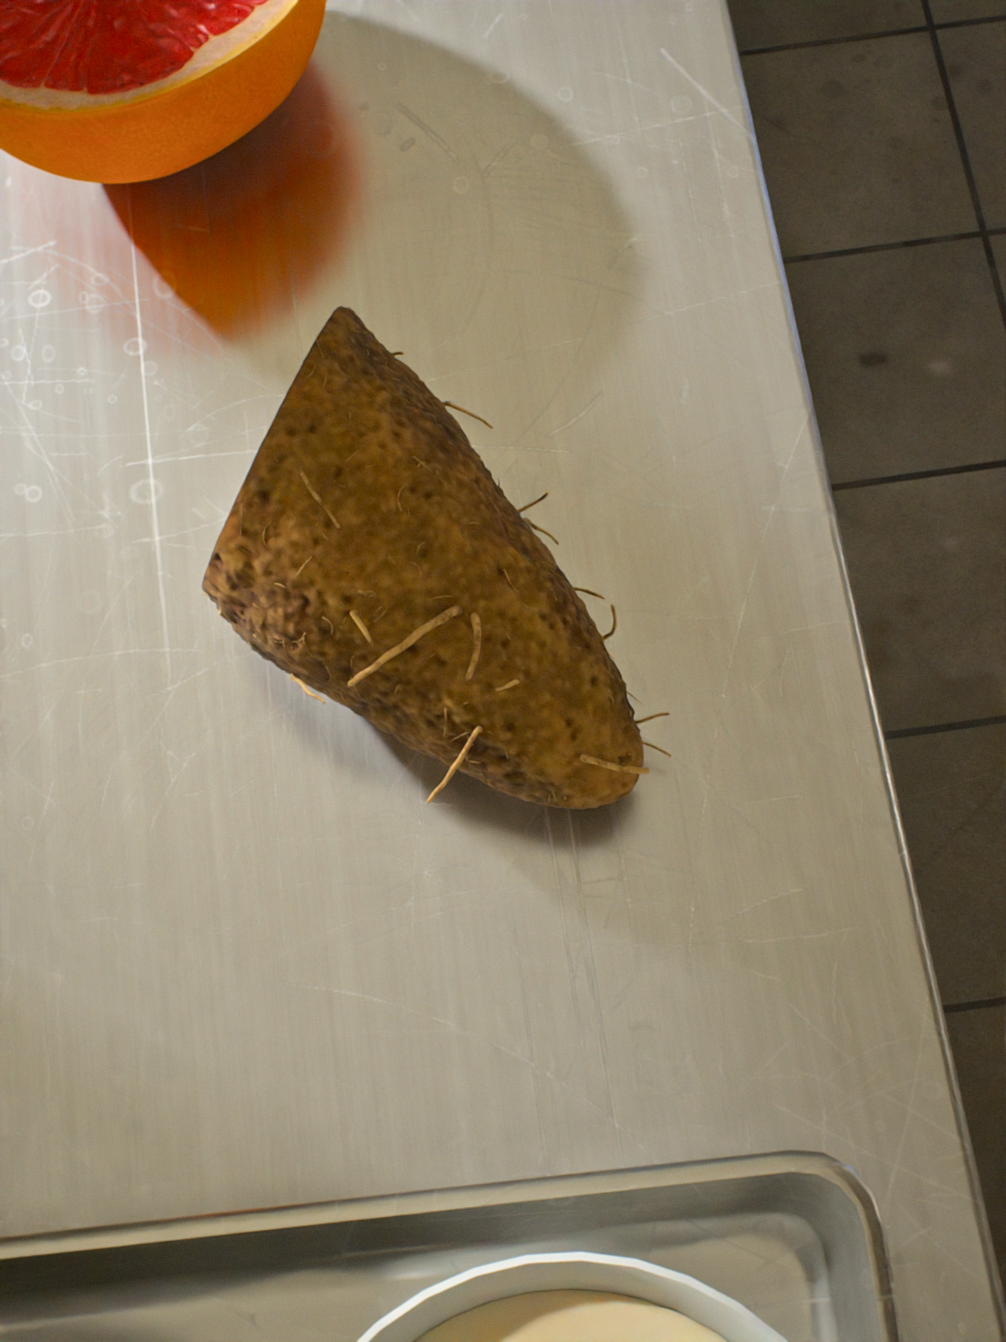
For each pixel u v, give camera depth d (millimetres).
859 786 443
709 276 490
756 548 464
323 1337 405
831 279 1412
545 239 494
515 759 407
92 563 467
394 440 403
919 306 1403
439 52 515
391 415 408
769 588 460
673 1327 361
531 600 408
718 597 460
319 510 393
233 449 477
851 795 443
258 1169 418
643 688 453
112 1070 426
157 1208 416
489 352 484
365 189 501
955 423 1370
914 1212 411
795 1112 419
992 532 1341
